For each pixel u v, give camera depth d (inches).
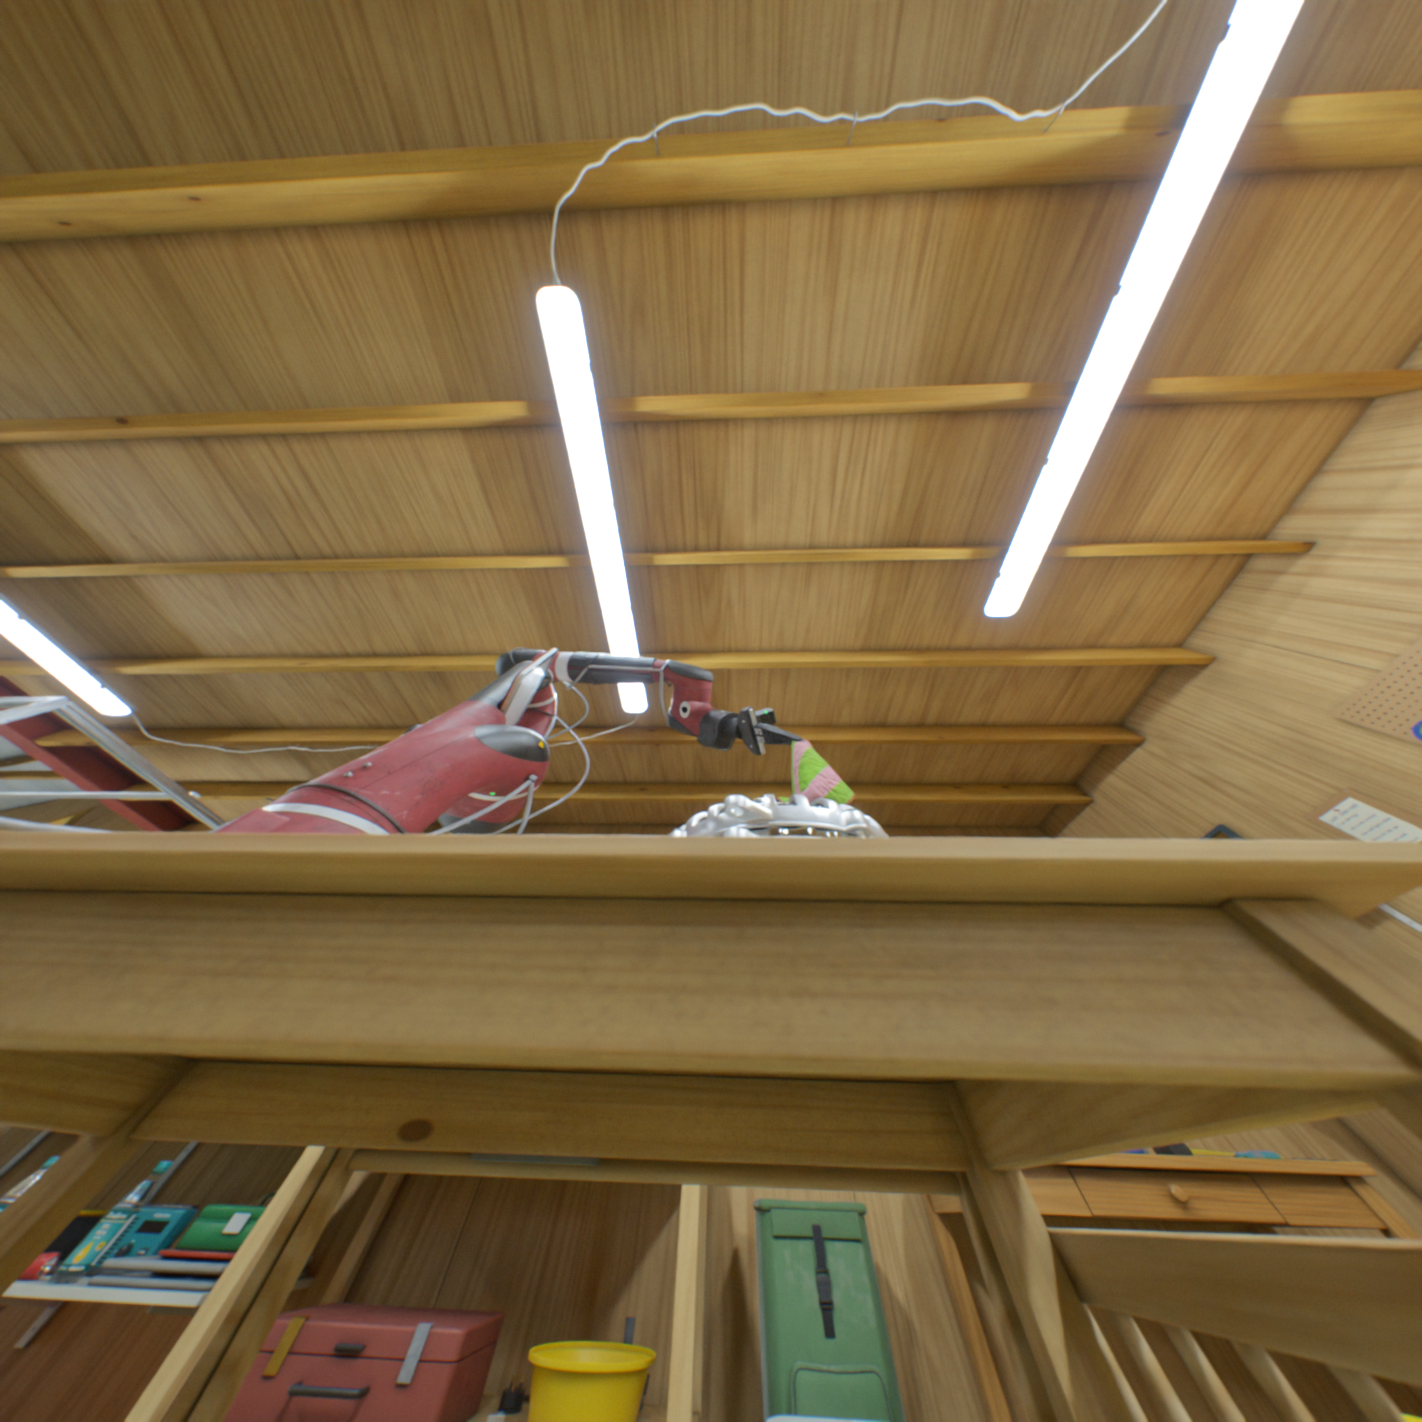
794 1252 42.21
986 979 7.44
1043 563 67.69
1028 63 38.71
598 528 57.40
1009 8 36.99
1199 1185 40.08
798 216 45.00
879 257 46.75
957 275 47.46
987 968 7.62
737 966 7.76
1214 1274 10.44
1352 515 55.45
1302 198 43.27
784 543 66.82
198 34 38.96
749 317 50.16
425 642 80.50
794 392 49.76
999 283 47.77
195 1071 21.42
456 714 23.52
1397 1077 6.07
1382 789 53.15
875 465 59.59
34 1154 56.73
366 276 48.85
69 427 54.14
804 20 37.64
